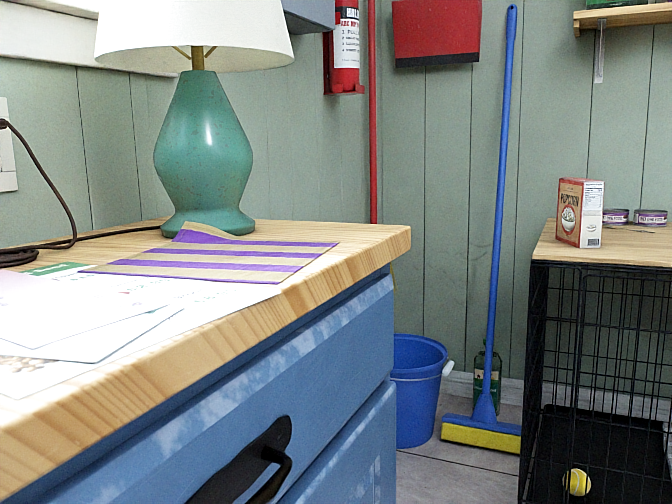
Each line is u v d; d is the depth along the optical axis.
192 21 0.597
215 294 0.441
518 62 1.699
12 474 0.247
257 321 0.428
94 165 0.822
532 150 1.732
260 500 0.397
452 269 1.913
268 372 0.474
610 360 1.756
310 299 0.509
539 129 1.712
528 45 1.678
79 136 0.794
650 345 1.698
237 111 1.143
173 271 0.526
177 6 0.595
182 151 0.678
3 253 0.595
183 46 0.813
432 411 1.659
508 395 1.902
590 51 1.612
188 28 0.595
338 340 0.598
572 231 1.271
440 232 1.905
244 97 1.162
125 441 0.348
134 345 0.335
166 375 0.337
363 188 1.799
